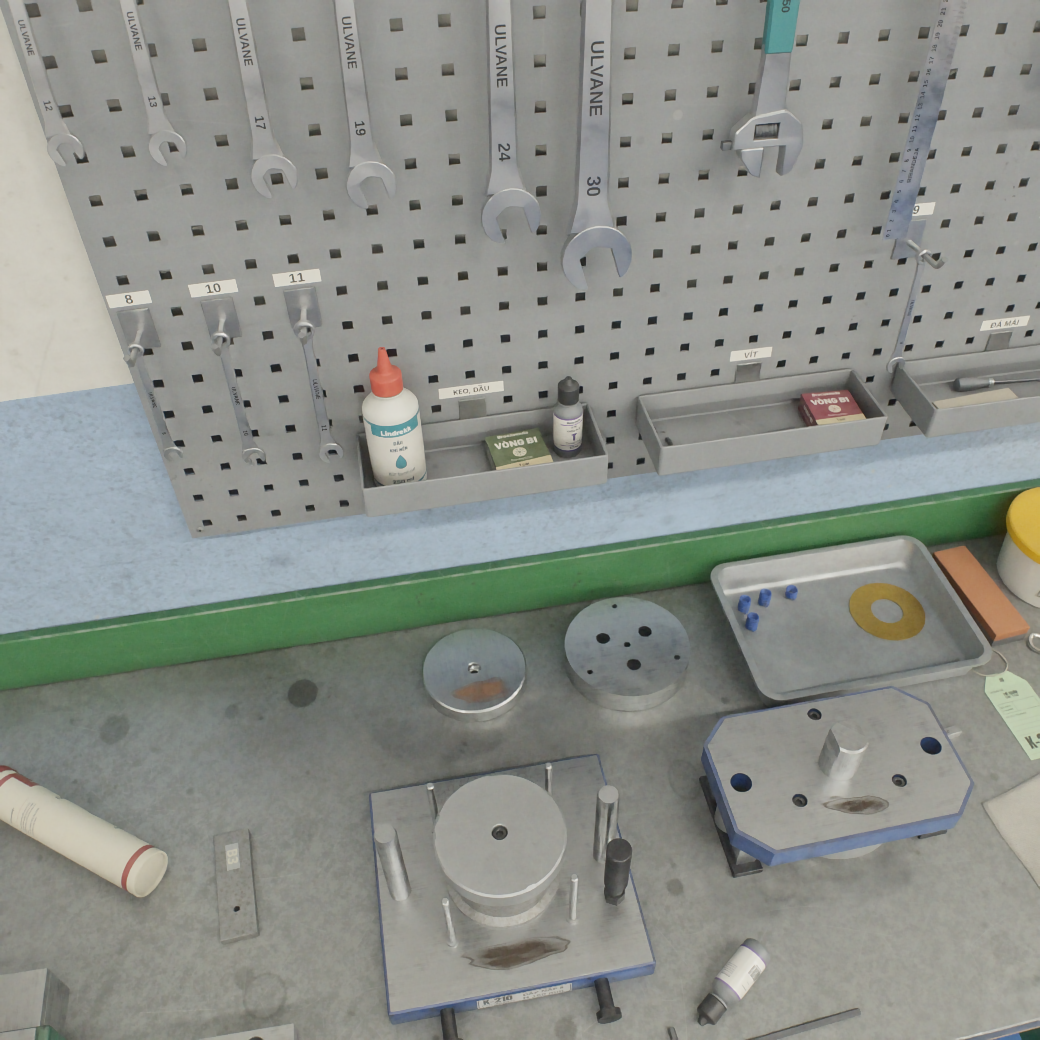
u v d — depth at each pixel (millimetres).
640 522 1205
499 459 982
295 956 943
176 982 926
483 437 1028
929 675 1136
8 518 1021
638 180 857
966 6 794
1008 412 1020
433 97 773
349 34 692
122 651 1174
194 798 1073
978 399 1047
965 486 1271
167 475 1020
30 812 1008
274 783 1085
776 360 1032
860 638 1205
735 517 1230
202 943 954
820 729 1012
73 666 1177
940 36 774
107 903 986
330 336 913
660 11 756
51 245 822
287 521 1068
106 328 887
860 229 934
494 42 714
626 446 1081
